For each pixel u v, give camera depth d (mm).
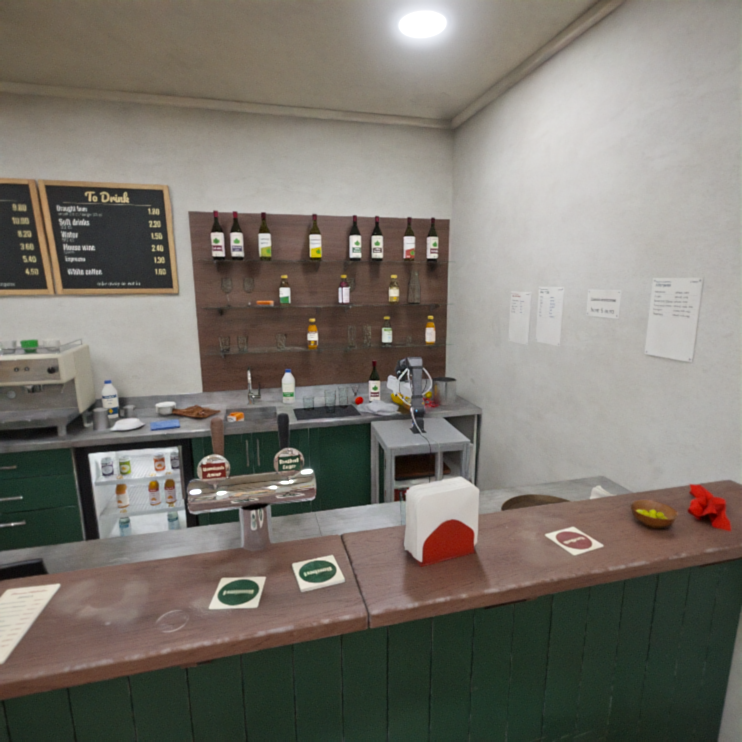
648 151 1789
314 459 2986
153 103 2882
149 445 2728
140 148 2937
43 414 2665
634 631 1403
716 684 1549
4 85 2667
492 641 1270
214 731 1108
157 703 1057
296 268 3294
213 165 3059
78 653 816
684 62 1625
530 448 2675
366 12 2004
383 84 2738
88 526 2729
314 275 3335
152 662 819
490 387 3091
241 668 1107
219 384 3314
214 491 1080
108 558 1474
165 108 2929
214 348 3258
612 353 2024
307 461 2977
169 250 3049
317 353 3449
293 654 1122
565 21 2080
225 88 2785
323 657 1144
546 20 2072
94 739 1037
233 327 3263
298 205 3239
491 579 1014
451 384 3254
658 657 1450
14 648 828
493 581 1007
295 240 3256
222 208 3122
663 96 1713
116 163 2920
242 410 3228
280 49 2320
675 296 1704
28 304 2947
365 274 3426
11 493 2577
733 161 1481
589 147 2092
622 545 1142
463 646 1247
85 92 2769
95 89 2780
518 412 2777
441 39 2231
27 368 2550
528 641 1304
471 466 3336
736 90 1460
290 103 3024
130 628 875
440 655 1234
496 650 1280
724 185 1513
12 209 2772
